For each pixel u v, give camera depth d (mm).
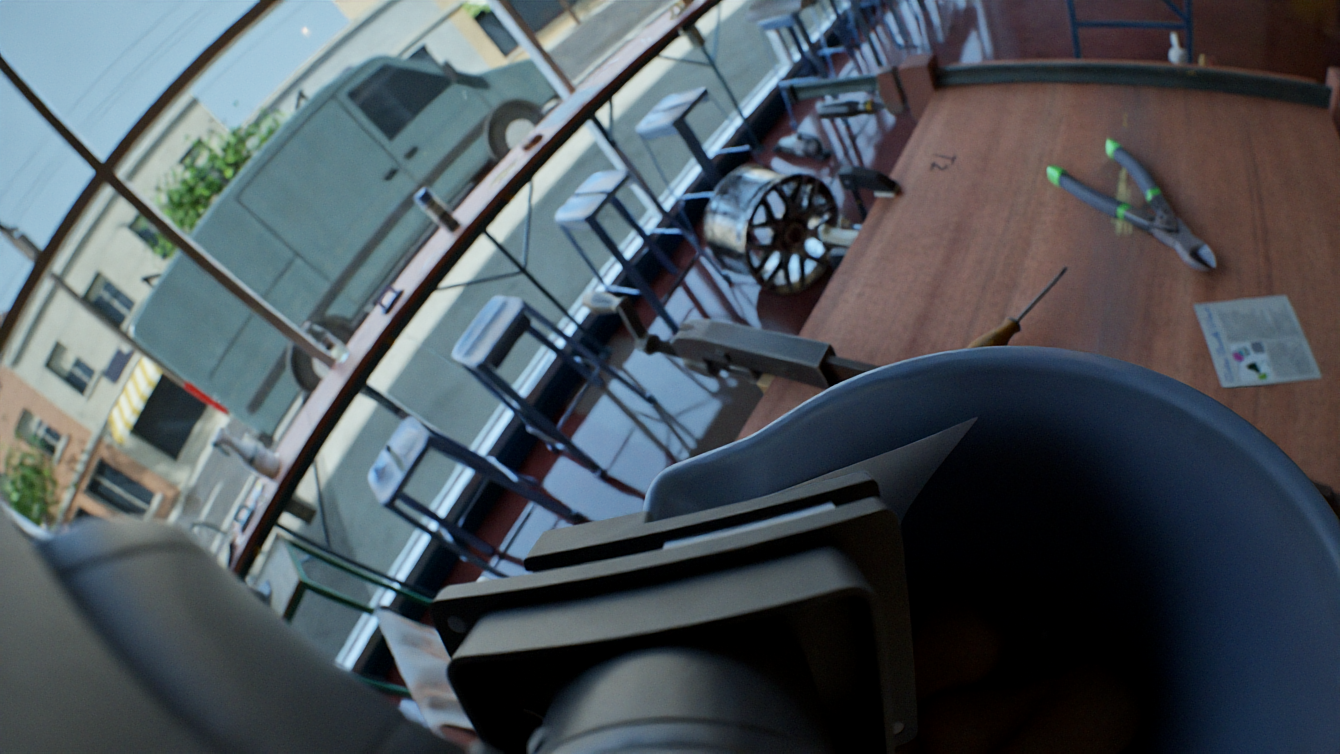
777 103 3312
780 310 2256
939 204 641
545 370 2595
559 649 85
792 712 73
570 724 69
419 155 5007
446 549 2373
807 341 553
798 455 242
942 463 254
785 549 101
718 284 2589
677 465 253
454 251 1786
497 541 2348
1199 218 413
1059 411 194
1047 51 2342
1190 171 445
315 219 4402
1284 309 312
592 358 2095
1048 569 293
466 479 2417
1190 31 1333
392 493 1603
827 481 122
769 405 602
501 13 1972
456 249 1790
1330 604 82
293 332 1707
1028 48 2446
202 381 3872
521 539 2271
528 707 107
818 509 114
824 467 251
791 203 1991
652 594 97
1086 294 458
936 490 273
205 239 3631
